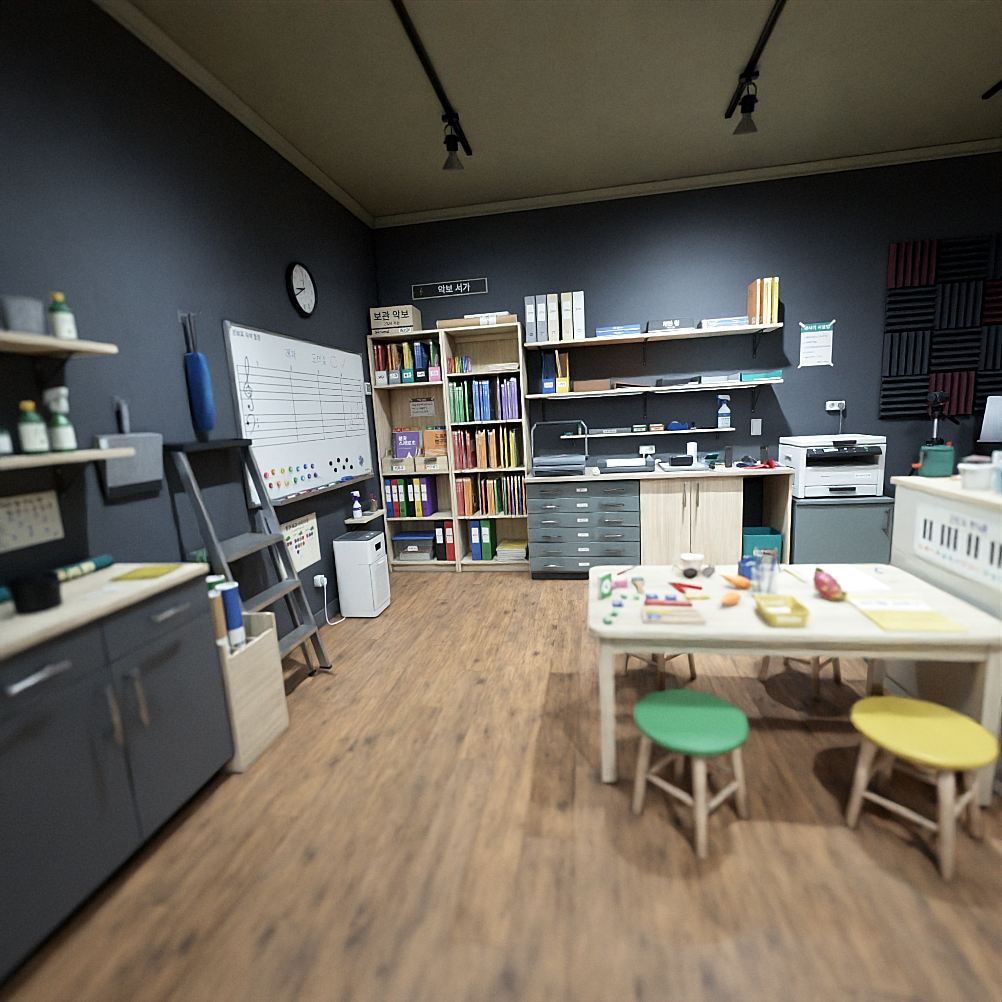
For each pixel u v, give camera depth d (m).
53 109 1.718
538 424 3.952
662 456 4.164
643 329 4.024
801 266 3.776
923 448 2.099
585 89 2.660
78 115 1.803
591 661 2.629
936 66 2.634
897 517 2.119
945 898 1.302
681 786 1.734
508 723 2.142
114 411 1.909
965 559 1.731
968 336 3.655
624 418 4.162
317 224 3.383
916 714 1.506
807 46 2.429
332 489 3.299
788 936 1.232
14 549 1.568
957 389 3.709
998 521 1.590
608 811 1.645
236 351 2.548
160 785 1.583
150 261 2.083
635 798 1.618
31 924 1.217
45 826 1.254
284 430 2.927
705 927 1.264
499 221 4.061
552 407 4.239
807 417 3.942
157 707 1.580
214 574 2.387
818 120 3.086
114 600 1.439
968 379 3.709
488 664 2.659
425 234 4.169
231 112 2.571
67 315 1.605
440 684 2.486
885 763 1.620
